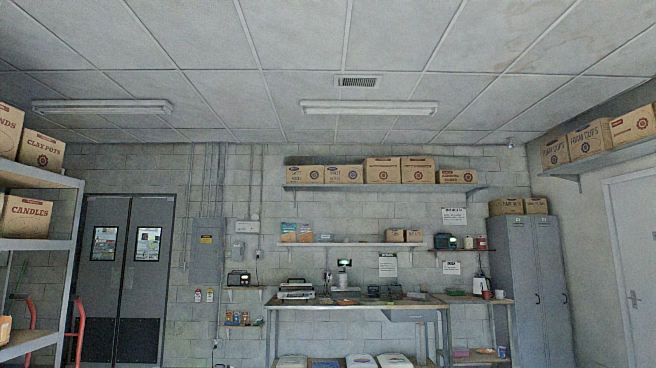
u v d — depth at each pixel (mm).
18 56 2102
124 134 3669
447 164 3989
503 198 3559
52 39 1932
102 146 3954
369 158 3632
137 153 3944
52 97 2713
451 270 3733
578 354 3149
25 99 2736
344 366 3237
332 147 4005
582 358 3097
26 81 2438
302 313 3613
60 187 1690
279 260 3723
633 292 2579
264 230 3788
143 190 3855
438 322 3619
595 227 2977
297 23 1815
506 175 3975
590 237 3034
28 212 1478
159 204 3874
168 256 3755
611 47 2005
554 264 3321
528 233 3381
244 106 2922
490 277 3727
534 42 1963
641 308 2511
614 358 2741
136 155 3939
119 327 3584
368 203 3874
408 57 2152
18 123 1395
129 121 3277
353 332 3583
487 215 3871
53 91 2590
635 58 2122
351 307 2985
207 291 3619
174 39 1955
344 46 2025
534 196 3879
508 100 2789
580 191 3156
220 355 3509
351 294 3266
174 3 1656
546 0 1622
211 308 3605
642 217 2518
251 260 3717
